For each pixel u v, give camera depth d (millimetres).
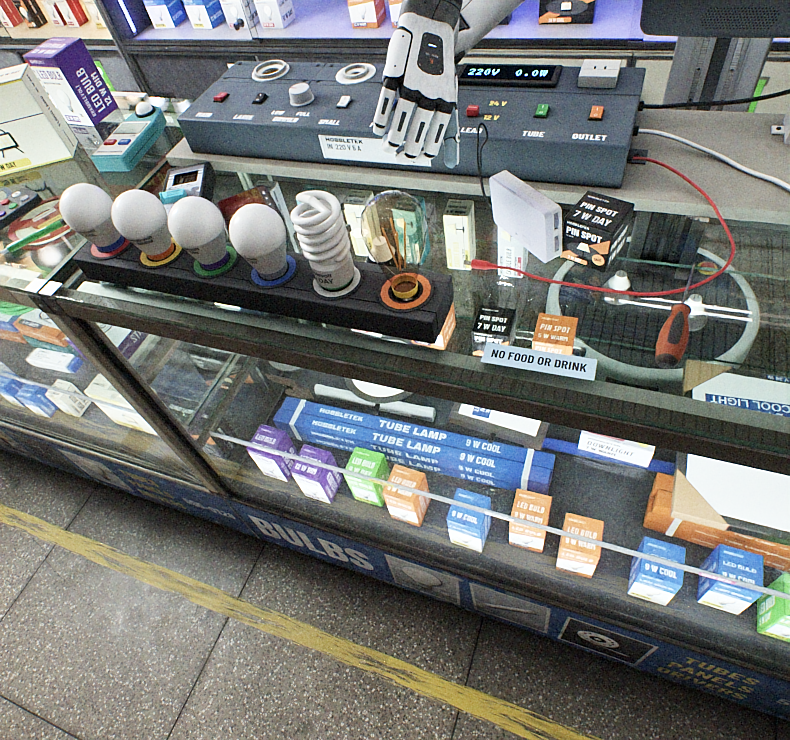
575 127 661
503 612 1152
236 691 1281
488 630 1283
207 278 649
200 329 660
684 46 1059
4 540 1614
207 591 1434
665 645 952
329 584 1400
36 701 1331
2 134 908
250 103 823
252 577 1440
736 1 820
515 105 711
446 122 581
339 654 1296
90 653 1382
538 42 1700
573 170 669
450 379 556
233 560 1476
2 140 914
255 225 569
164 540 1541
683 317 531
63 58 942
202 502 1334
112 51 2270
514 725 1163
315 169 792
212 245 623
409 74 555
